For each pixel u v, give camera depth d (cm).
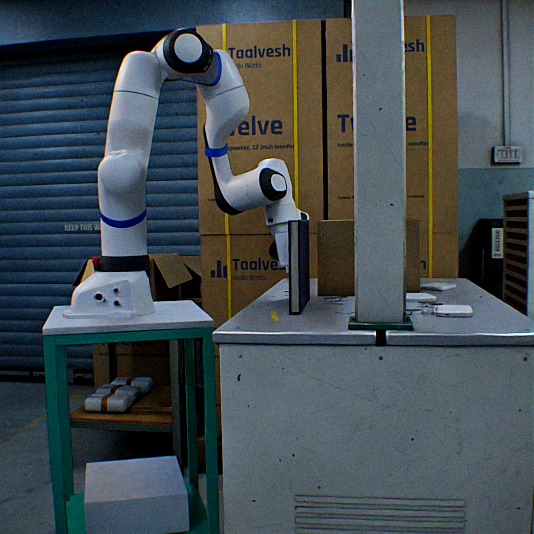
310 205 237.7
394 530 121.0
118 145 157.6
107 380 320.3
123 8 343.1
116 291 151.7
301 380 121.1
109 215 152.3
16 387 377.5
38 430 298.8
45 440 285.0
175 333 145.0
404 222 120.4
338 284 172.8
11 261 390.0
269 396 122.2
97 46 375.6
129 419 247.5
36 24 350.7
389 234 120.7
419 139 230.5
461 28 348.3
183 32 149.4
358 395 119.9
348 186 235.5
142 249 156.5
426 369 117.8
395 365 118.5
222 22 336.4
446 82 227.5
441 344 116.4
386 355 118.6
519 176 350.5
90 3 345.4
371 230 121.1
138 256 155.1
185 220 373.9
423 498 119.7
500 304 152.4
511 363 115.6
